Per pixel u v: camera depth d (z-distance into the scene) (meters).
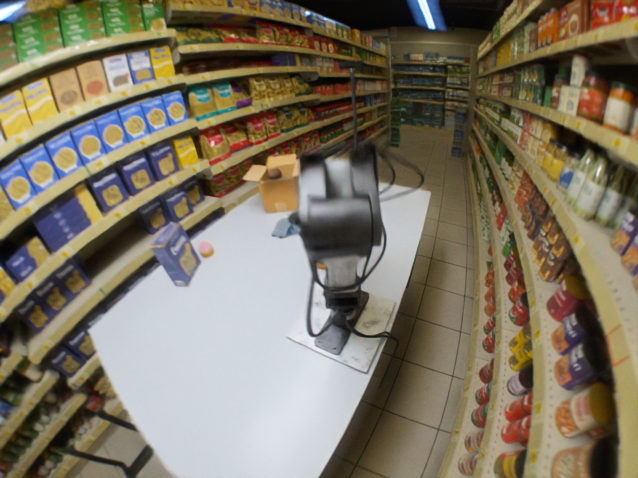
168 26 0.742
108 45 0.470
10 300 0.371
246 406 0.409
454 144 3.435
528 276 0.612
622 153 0.184
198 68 0.904
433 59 4.080
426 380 0.978
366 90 2.788
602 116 0.289
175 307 0.649
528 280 0.604
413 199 1.017
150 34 0.589
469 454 0.537
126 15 0.475
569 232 0.397
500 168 1.319
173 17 0.722
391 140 4.057
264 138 1.470
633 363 0.108
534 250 0.664
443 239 1.832
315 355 0.499
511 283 0.862
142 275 0.953
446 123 4.878
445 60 4.215
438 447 0.701
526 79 0.755
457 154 3.506
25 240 0.496
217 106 1.095
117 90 0.594
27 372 0.409
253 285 0.700
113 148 0.690
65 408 0.544
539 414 0.288
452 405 0.842
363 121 2.944
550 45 0.391
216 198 1.276
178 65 1.066
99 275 0.817
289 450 0.332
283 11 1.170
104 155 0.670
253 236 0.916
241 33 1.043
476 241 1.603
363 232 0.239
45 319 0.558
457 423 0.702
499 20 1.040
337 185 0.299
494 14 2.182
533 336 0.462
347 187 0.297
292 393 0.430
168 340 0.550
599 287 0.245
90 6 0.327
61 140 0.488
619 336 0.158
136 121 0.741
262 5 1.003
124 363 0.481
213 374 0.471
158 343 0.541
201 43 0.865
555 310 0.440
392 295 0.609
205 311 0.630
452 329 1.177
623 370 0.122
